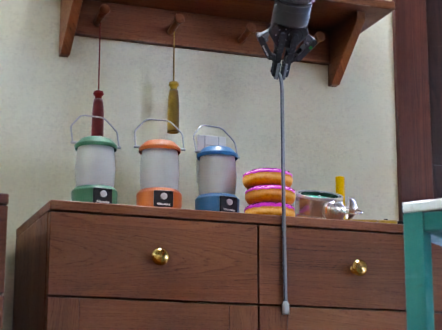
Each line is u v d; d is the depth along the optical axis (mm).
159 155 2461
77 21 2643
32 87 2668
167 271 2326
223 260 2371
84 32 2718
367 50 2986
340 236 2471
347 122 2923
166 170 2456
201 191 2518
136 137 2727
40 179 2629
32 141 2641
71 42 2673
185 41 2800
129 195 2692
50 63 2694
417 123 2969
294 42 2469
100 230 2297
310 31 2921
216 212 2387
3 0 2687
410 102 2975
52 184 2636
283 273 2401
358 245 2480
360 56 2976
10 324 2540
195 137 2777
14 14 2689
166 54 2796
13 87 2652
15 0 2697
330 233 2464
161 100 2767
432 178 2951
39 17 2708
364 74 2969
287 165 2843
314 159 2871
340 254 2462
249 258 2391
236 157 2571
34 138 2644
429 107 2991
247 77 2856
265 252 2405
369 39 2995
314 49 2914
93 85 2718
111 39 2750
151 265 2318
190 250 2352
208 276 2353
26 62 2675
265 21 2878
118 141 2506
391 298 2481
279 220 2431
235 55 2857
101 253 2288
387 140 2951
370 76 2973
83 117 2694
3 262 2147
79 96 2701
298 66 2910
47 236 2282
